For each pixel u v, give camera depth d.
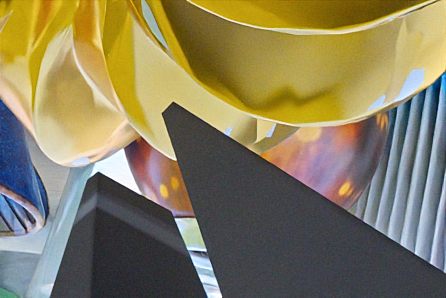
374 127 0.274
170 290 0.075
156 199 0.291
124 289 0.070
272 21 0.118
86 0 0.156
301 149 0.263
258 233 0.053
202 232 0.058
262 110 0.145
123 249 0.073
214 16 0.139
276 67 0.142
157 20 0.140
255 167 0.057
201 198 0.061
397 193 0.302
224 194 0.058
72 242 0.073
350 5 0.113
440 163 0.306
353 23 0.113
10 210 0.366
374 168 0.285
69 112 0.184
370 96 0.144
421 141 0.303
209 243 0.057
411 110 0.309
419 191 0.302
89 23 0.157
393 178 0.309
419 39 0.141
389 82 0.144
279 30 0.118
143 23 0.146
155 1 0.138
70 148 0.195
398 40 0.140
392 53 0.141
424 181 0.304
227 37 0.140
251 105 0.145
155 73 0.161
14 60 0.173
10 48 0.173
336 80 0.143
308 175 0.267
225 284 0.053
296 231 0.050
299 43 0.140
